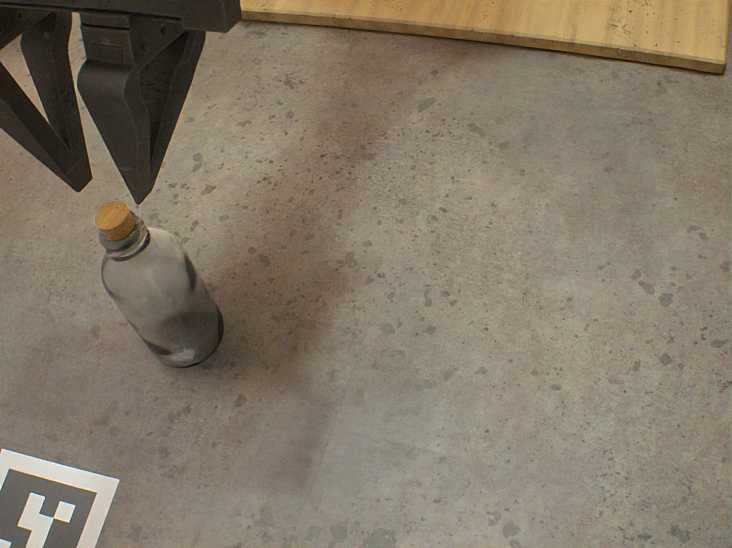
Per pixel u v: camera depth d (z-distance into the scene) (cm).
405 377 39.9
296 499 37.3
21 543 37.9
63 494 39.1
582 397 37.9
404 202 45.6
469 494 36.2
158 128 31.6
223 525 37.1
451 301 41.7
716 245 41.0
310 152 48.6
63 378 42.8
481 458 37.1
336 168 47.6
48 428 41.3
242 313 43.3
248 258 45.1
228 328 42.9
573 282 41.2
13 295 46.4
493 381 39.0
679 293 39.9
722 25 47.9
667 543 33.5
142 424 40.6
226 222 46.7
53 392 42.4
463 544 35.0
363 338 41.4
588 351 39.1
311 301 43.0
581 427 37.1
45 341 44.2
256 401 40.4
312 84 51.7
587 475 35.8
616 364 38.5
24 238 48.6
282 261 44.7
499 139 47.0
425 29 52.0
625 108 46.8
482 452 37.2
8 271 47.4
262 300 43.5
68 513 38.5
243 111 51.4
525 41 50.2
